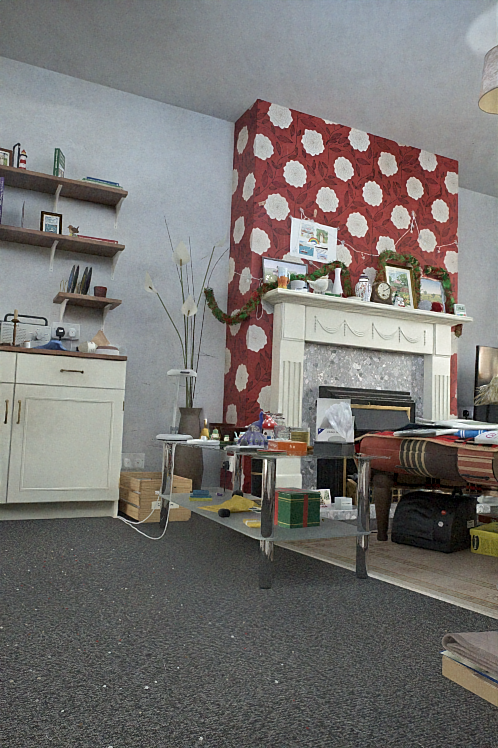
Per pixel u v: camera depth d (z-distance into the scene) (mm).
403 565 2052
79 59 3097
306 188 3520
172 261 3453
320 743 901
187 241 3503
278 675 1138
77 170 3237
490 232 4668
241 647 1271
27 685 1056
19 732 900
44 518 2741
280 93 3345
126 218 3344
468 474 1935
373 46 2900
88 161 3267
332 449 1857
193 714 975
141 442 3304
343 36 2834
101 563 1950
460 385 4422
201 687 1074
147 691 1051
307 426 3398
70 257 3191
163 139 3474
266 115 3426
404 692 1085
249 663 1189
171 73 3191
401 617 1512
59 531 2456
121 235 3325
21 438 2653
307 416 3402
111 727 925
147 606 1524
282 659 1215
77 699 1011
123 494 2953
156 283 3401
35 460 2674
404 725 965
